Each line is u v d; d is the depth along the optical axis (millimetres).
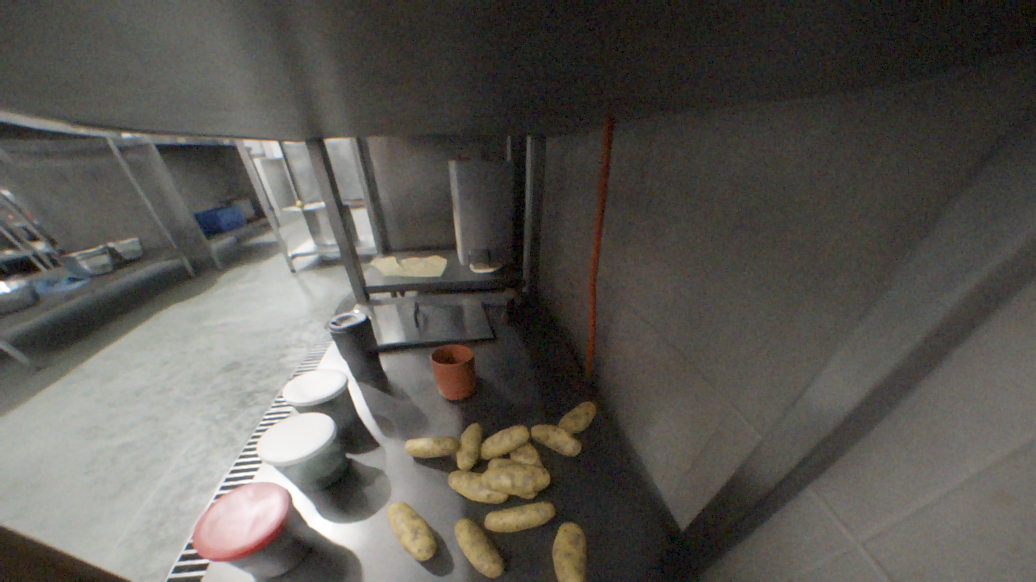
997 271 100
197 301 1753
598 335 728
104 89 181
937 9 91
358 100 290
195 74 167
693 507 451
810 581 278
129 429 919
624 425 649
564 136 761
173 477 782
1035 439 134
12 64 150
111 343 1385
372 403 631
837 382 169
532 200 869
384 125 516
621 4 103
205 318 1550
